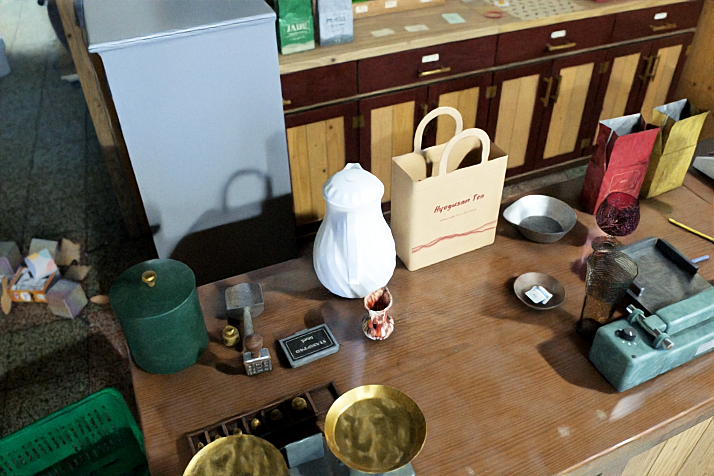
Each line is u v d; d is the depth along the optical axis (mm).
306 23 2156
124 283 1054
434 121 2552
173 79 1404
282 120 1584
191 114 1474
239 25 1373
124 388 2165
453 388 1061
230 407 1039
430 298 1232
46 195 3109
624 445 971
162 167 1527
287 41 2165
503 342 1139
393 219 1295
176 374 1095
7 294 2467
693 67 2962
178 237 1673
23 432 1688
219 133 1535
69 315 2418
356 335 1160
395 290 1252
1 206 3043
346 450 861
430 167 1275
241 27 1391
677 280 1202
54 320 2427
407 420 897
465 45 2385
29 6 5489
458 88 2499
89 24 1364
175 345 1056
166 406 1042
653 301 1159
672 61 2932
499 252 1337
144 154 1487
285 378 1085
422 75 2336
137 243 2794
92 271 2651
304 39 2188
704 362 1089
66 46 3968
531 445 971
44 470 1806
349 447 866
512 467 942
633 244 1257
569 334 1150
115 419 1871
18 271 2570
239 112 1522
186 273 1073
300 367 1104
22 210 3012
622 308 1199
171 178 1556
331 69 2215
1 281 2471
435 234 1259
